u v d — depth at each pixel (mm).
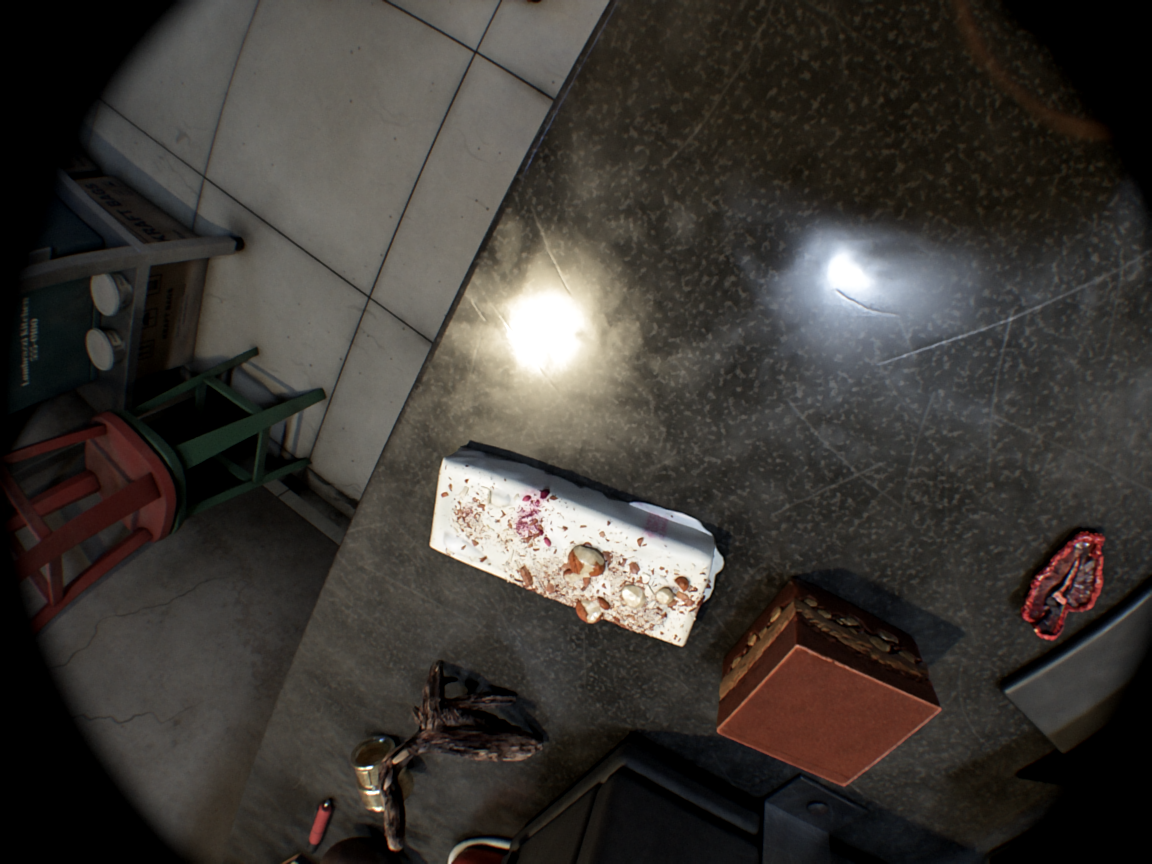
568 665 230
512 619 228
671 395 170
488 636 236
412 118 1057
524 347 178
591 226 157
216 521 1296
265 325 1366
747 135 137
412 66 1016
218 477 1394
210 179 1245
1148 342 124
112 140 1289
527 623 227
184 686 975
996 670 175
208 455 1094
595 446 185
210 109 1171
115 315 1109
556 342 174
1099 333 129
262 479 1342
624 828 192
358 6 992
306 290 1288
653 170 147
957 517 159
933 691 155
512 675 242
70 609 928
